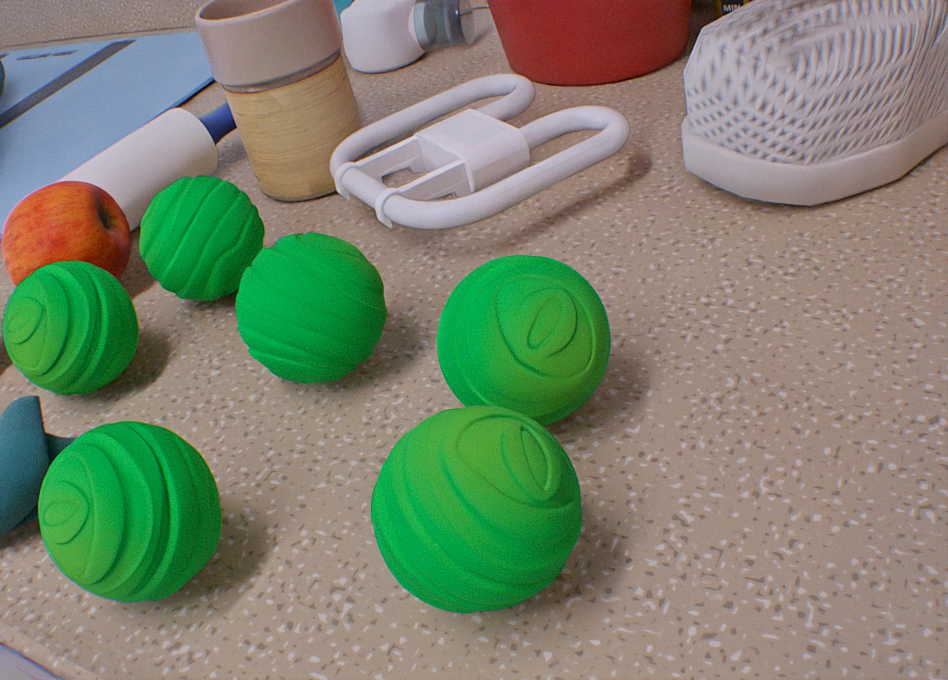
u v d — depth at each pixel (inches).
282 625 11.93
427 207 17.18
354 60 27.26
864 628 10.07
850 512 11.42
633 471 12.84
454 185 18.50
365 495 13.55
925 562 10.55
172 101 28.84
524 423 10.85
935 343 13.49
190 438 15.43
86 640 12.30
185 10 36.52
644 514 12.19
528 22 22.73
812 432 12.66
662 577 11.32
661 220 17.76
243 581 12.67
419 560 10.15
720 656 10.25
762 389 13.56
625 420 13.67
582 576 11.61
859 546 10.98
